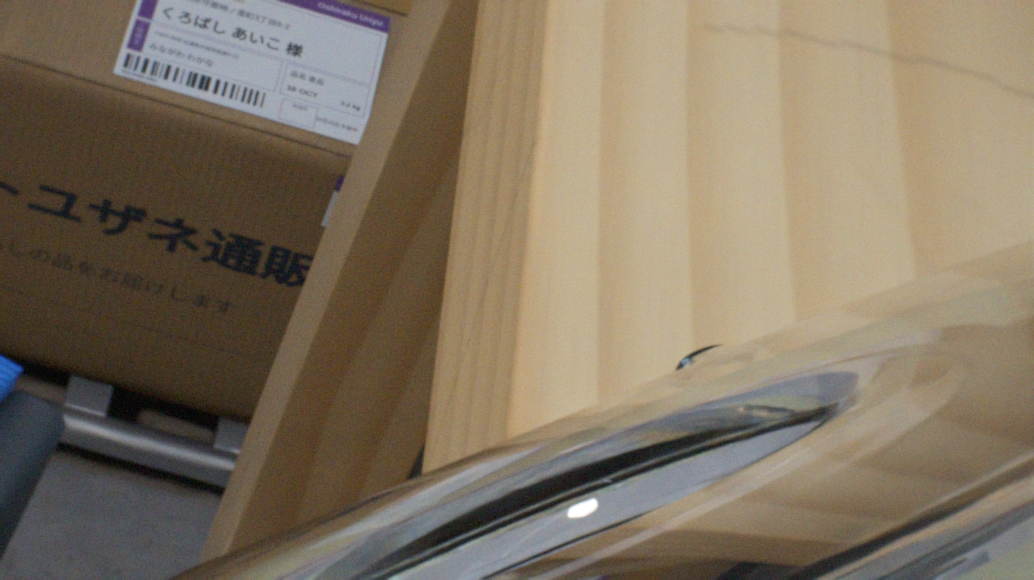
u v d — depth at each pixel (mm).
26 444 65
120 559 1080
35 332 1053
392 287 615
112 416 1123
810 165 216
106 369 1069
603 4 220
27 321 1046
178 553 1091
